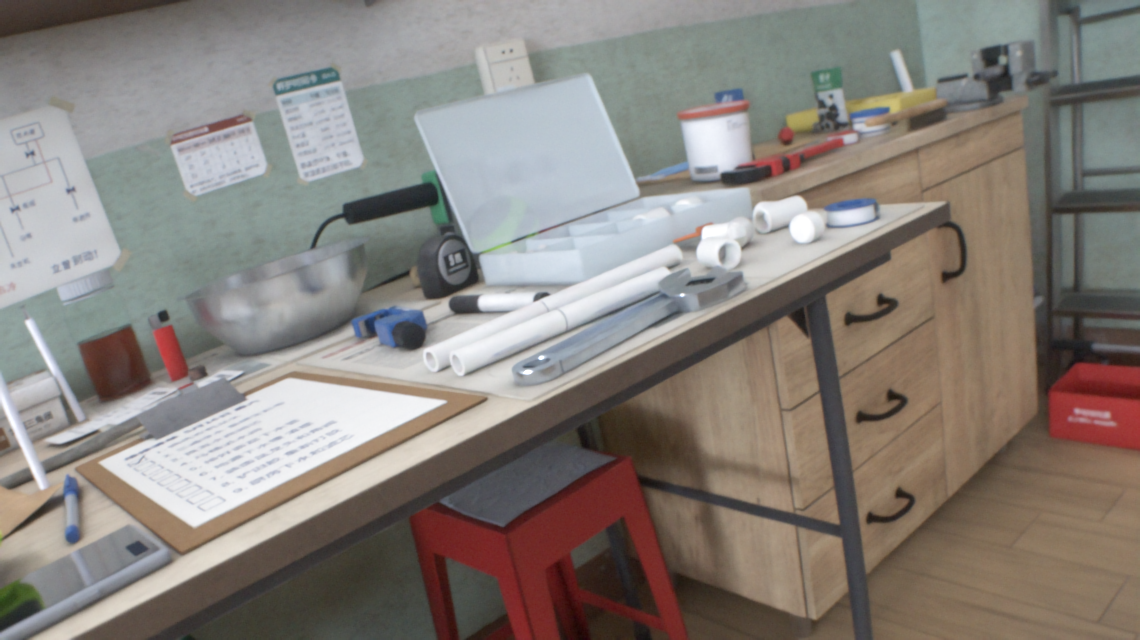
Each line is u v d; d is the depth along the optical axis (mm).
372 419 582
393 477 479
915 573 1470
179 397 740
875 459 1333
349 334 904
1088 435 1700
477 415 544
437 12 1229
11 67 910
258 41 1080
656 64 1504
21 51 913
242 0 1057
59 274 983
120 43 978
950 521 1590
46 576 446
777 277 679
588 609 1604
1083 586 1301
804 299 754
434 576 1219
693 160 1227
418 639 1387
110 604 413
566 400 545
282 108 1116
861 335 1256
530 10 1326
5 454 840
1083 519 1469
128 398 914
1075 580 1321
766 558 1333
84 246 995
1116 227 1852
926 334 1379
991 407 1579
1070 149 1862
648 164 1528
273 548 442
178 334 1085
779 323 1129
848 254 710
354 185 1199
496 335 646
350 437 557
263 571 440
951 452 1498
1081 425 1705
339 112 1166
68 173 969
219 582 426
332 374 762
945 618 1334
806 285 680
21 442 645
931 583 1430
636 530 1167
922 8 1993
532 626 1064
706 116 1172
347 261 920
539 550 1062
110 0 900
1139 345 1914
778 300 660
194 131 1051
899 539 1424
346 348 847
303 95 1130
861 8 1859
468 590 1432
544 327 661
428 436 530
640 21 1467
